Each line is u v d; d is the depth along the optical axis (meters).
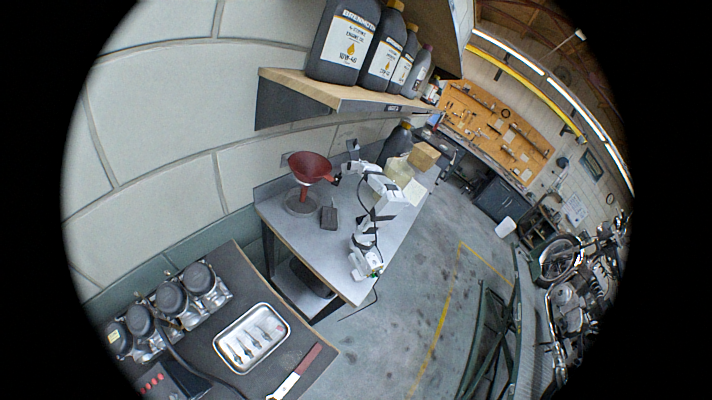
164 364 0.120
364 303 1.253
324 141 0.641
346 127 0.695
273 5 0.192
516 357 0.557
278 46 0.273
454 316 1.335
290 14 0.229
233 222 0.498
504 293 1.703
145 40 0.081
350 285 0.443
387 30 0.268
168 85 0.160
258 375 0.264
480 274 1.846
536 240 2.790
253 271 0.459
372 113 0.788
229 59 0.218
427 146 1.212
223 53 0.202
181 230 0.337
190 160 0.279
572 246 0.806
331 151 0.725
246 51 0.232
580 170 1.806
